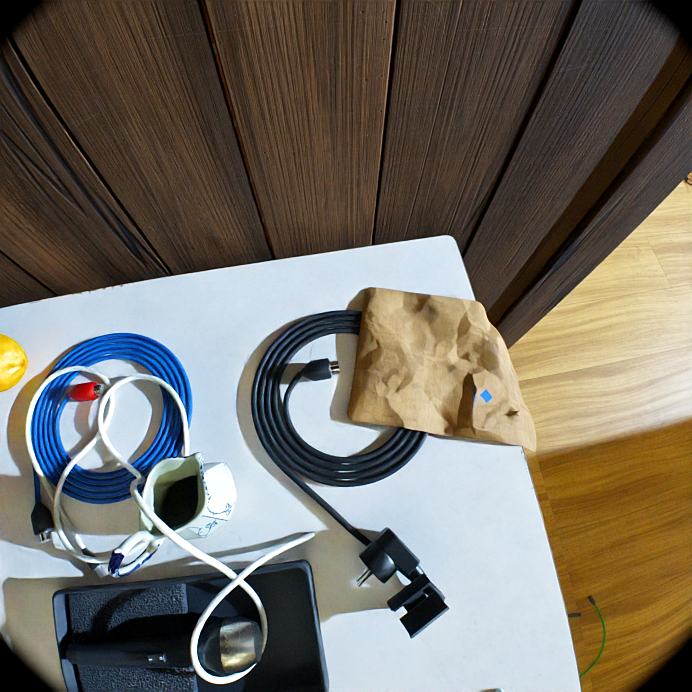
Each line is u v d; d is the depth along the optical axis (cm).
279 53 30.9
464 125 41.4
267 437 43.8
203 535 36.5
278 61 31.5
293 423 44.9
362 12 28.8
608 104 40.4
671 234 145.1
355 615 37.8
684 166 50.5
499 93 38.0
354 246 59.0
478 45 32.8
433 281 51.7
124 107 32.4
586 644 95.1
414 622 34.8
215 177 42.3
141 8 25.2
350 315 49.6
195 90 32.5
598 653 93.9
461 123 41.1
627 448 115.0
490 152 45.8
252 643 32.9
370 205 51.1
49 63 26.9
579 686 34.5
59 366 46.9
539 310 95.7
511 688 34.8
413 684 35.3
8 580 37.8
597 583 101.1
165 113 33.9
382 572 36.3
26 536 39.8
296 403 45.7
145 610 36.3
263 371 46.7
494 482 42.5
